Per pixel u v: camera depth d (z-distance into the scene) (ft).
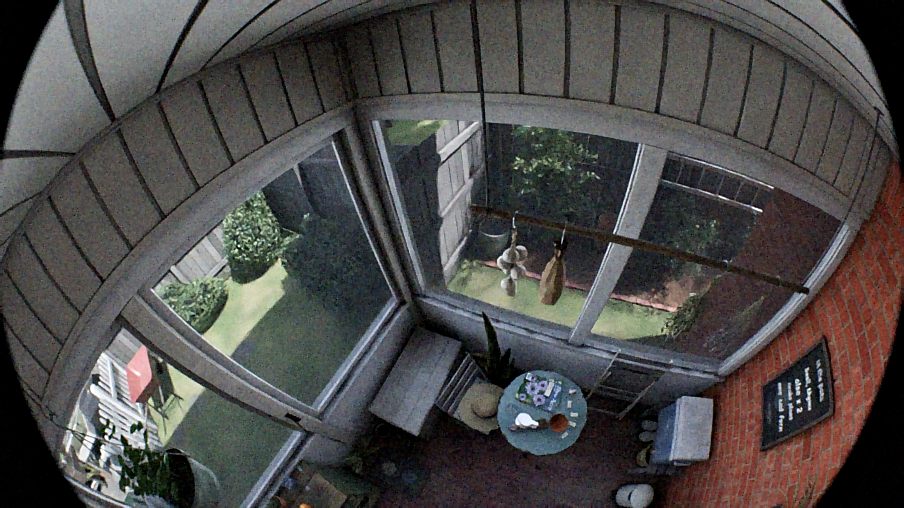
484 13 2.154
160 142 1.461
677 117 1.917
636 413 5.622
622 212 3.042
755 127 1.416
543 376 5.247
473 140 9.643
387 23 2.605
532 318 5.554
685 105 1.797
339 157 4.044
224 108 1.986
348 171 4.301
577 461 5.120
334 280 8.626
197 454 2.029
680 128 1.950
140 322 1.498
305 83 2.787
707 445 2.797
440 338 6.984
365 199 4.714
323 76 2.986
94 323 0.935
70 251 0.676
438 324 7.625
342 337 5.172
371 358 5.738
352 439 5.517
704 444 2.851
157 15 0.309
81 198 0.766
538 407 4.713
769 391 1.955
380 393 5.903
